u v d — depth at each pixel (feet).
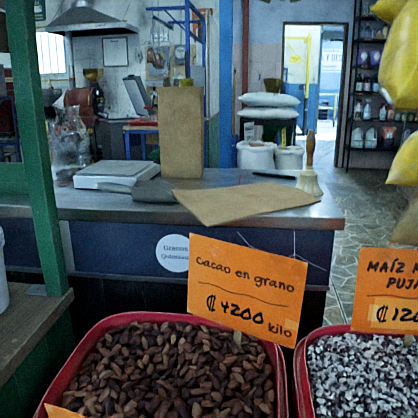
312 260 2.692
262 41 16.979
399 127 17.436
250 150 9.297
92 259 2.912
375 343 2.060
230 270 2.007
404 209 10.452
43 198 2.394
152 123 7.877
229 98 9.947
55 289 2.619
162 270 2.866
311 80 28.309
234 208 2.710
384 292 1.996
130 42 17.661
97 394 1.757
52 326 2.499
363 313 2.049
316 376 1.878
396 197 11.094
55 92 12.340
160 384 1.823
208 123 10.716
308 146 2.976
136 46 17.692
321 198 2.985
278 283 1.885
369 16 15.033
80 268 2.954
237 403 1.661
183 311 2.987
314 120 29.249
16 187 3.043
